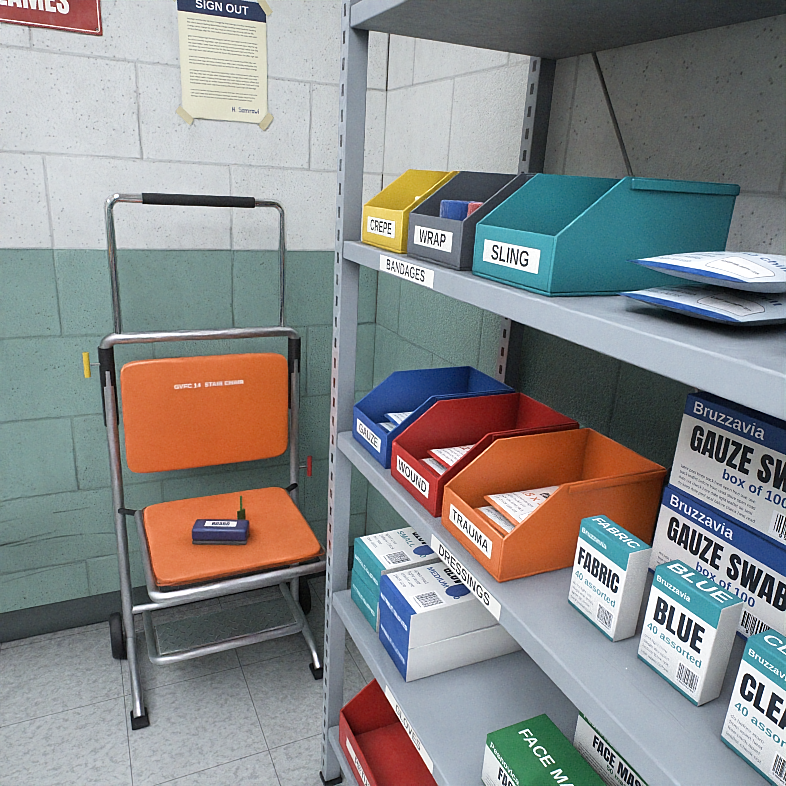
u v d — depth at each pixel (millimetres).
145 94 1608
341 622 1372
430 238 873
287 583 2229
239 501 1705
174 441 1682
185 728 1632
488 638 1156
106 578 1953
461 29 979
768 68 843
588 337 588
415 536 1298
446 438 1082
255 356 1707
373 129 1869
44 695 1707
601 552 702
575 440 969
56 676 1772
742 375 452
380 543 1266
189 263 1774
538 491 918
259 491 1767
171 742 1591
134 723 1621
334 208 1894
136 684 1679
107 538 1916
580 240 656
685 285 602
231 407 1718
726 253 567
